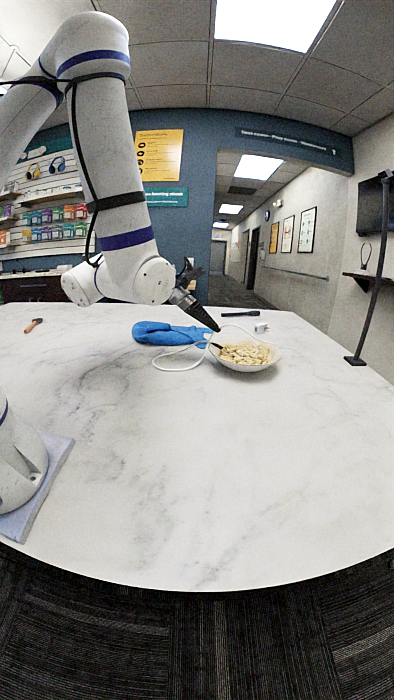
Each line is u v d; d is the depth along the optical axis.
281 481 0.270
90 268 0.436
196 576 0.133
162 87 1.000
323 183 2.258
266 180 3.454
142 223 0.334
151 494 0.244
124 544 0.166
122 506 0.219
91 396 0.442
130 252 0.346
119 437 0.341
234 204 5.574
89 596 0.267
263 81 0.856
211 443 0.347
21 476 0.182
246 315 1.176
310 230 2.772
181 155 1.607
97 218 0.307
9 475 0.168
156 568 0.140
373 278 1.400
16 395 0.400
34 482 0.201
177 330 0.850
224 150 1.635
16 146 0.196
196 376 0.558
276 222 4.148
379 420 0.386
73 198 1.699
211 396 0.479
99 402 0.426
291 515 0.213
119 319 0.991
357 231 1.702
